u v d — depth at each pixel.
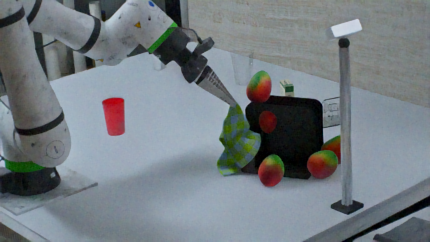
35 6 2.552
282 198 2.600
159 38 2.650
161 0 4.992
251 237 2.412
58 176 2.759
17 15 2.355
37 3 2.555
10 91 2.435
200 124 3.125
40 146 2.480
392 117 3.077
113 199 2.659
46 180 2.703
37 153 2.491
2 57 2.390
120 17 2.666
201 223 2.498
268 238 2.401
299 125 2.726
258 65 3.632
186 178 2.755
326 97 3.278
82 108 3.330
